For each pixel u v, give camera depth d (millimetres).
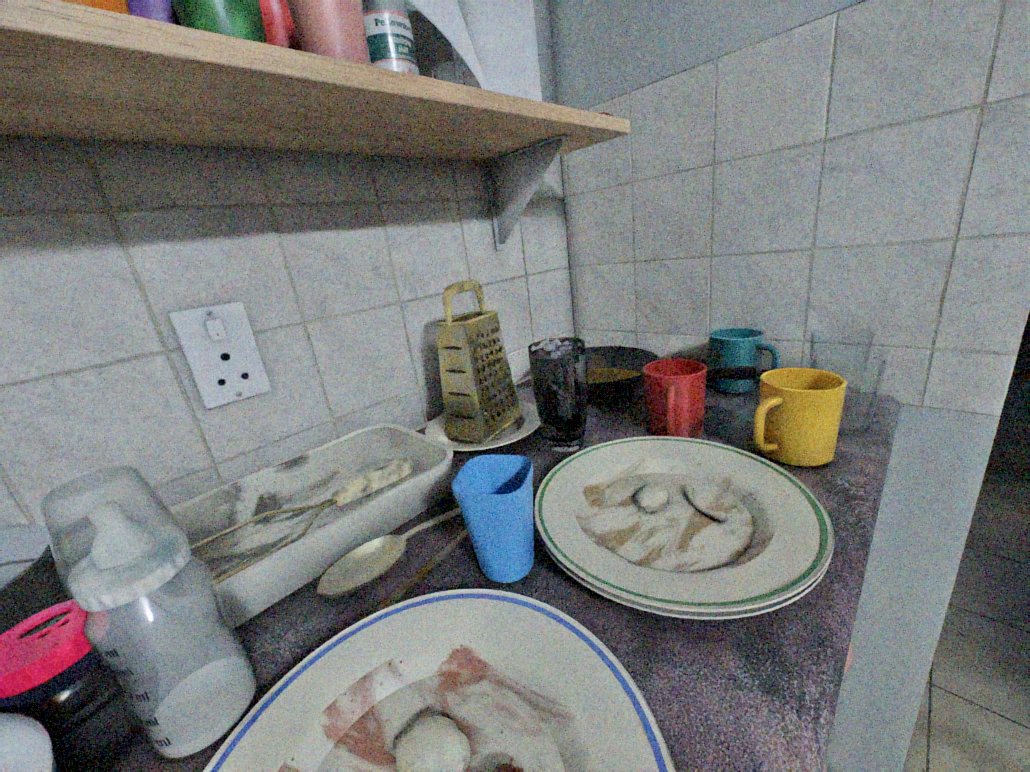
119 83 302
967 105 494
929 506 639
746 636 291
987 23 466
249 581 345
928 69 505
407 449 581
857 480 438
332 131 470
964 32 479
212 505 479
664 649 290
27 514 409
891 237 574
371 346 640
